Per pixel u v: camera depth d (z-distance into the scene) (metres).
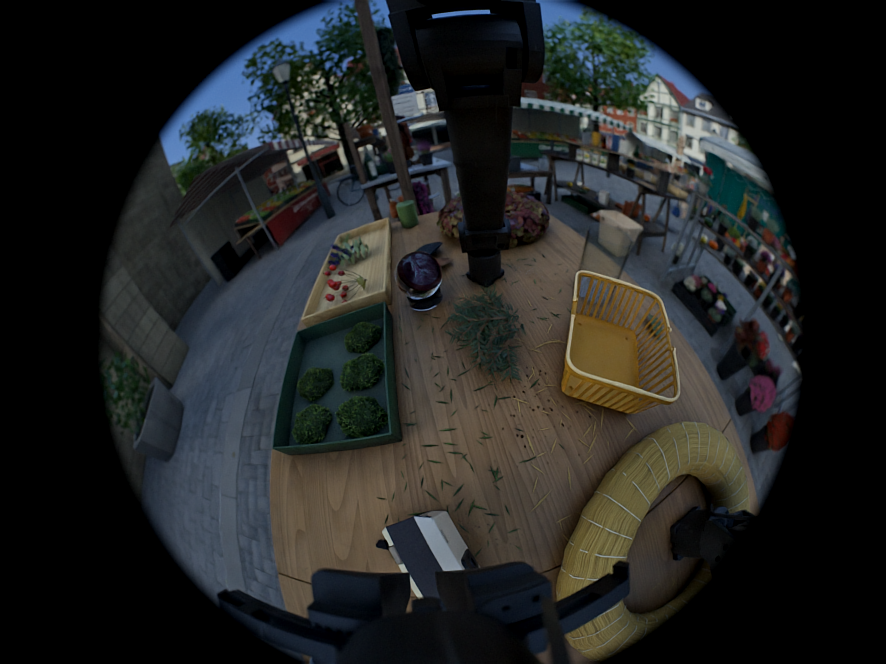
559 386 0.250
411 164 1.514
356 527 0.173
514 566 0.054
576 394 0.235
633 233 1.423
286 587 0.098
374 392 0.282
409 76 0.067
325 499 0.195
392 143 0.532
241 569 0.382
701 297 1.094
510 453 0.212
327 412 0.262
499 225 0.262
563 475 0.185
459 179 0.180
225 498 0.719
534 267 0.408
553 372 0.264
